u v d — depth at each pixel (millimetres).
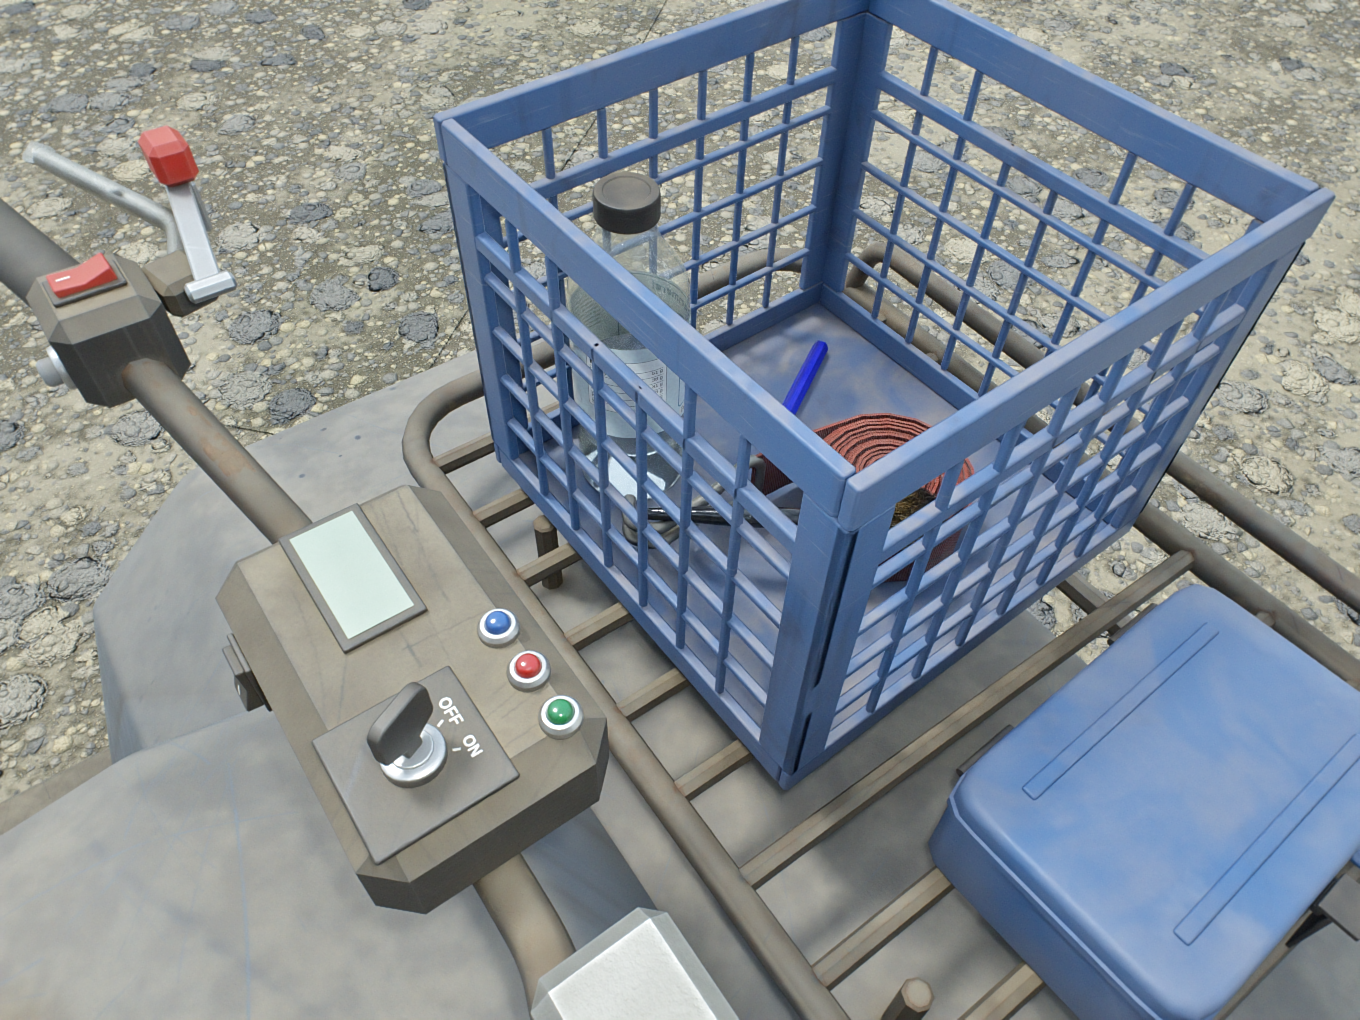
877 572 478
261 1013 460
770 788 704
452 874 372
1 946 477
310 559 421
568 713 374
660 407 504
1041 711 562
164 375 489
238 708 793
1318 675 581
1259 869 509
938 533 494
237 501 496
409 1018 480
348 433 952
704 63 645
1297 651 591
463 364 1026
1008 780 534
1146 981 475
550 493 725
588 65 595
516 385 673
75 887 492
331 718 379
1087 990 517
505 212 538
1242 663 584
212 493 908
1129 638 593
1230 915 494
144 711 864
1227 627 600
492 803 368
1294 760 547
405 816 353
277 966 476
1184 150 571
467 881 384
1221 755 547
